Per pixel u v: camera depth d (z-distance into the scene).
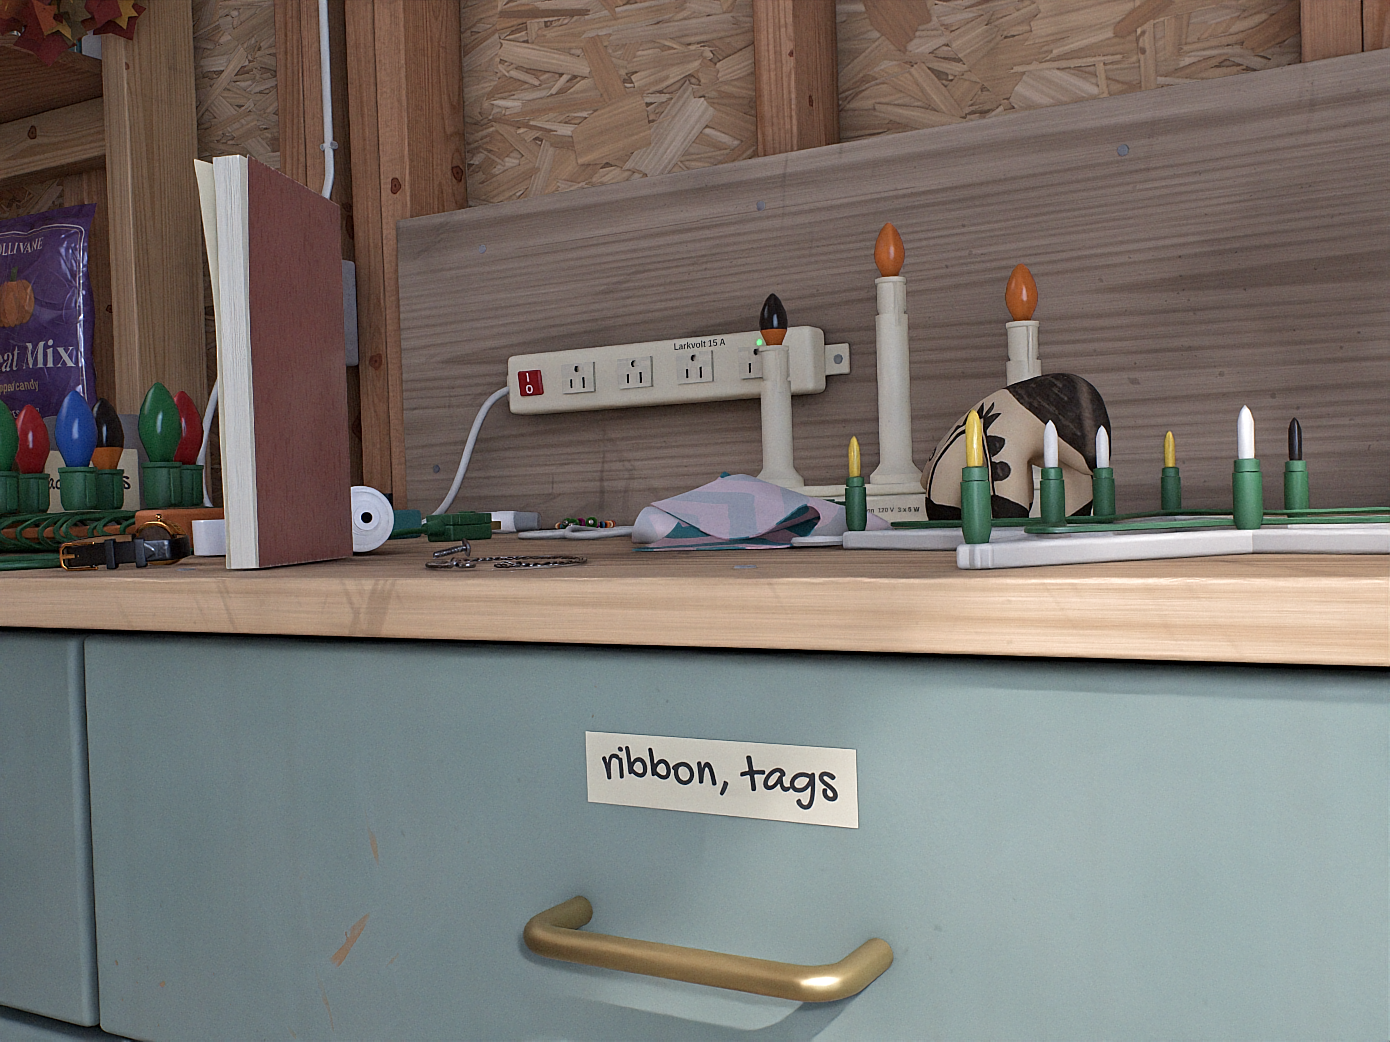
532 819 0.482
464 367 1.284
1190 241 0.956
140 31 1.425
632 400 1.157
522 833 0.484
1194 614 0.358
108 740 0.597
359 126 1.368
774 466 1.020
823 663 0.425
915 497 0.943
